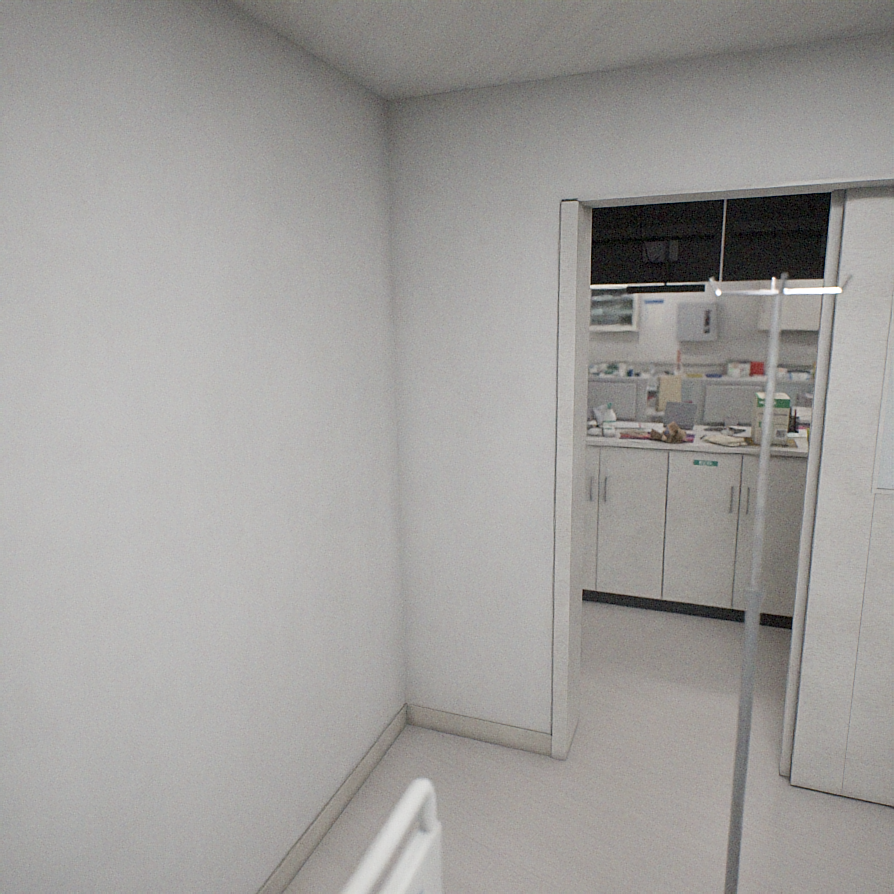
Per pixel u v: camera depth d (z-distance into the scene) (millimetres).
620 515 4091
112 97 1422
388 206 2623
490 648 2846
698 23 1906
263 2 1735
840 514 2382
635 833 2408
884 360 2247
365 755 2696
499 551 2747
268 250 1942
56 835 1398
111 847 1534
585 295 2601
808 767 2586
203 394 1728
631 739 2930
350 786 2576
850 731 2506
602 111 2301
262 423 1963
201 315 1705
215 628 1823
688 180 2246
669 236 3953
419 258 2637
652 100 2240
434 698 2995
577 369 2535
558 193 2403
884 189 2160
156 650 1628
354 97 2338
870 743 2488
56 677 1377
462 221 2548
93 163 1388
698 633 3866
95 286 1409
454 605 2870
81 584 1420
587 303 2651
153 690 1626
